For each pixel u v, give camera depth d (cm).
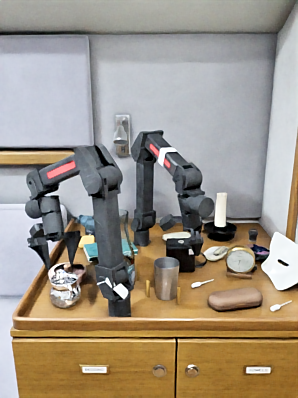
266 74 141.4
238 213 157.9
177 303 100.7
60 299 96.9
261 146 149.5
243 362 91.2
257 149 149.8
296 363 91.1
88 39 138.4
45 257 98.0
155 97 144.3
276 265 113.7
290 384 93.0
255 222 162.2
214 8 122.4
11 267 153.0
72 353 90.9
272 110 143.2
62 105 141.0
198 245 113.3
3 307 150.5
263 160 151.1
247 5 121.1
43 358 91.4
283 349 89.9
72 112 141.9
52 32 135.8
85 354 91.0
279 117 135.4
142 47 139.0
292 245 115.3
